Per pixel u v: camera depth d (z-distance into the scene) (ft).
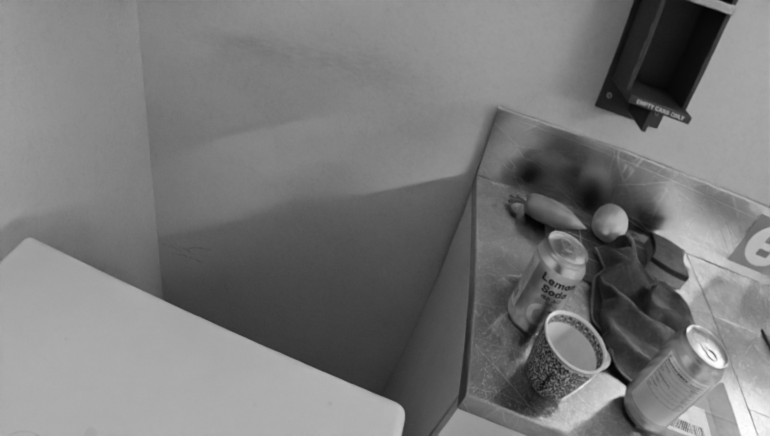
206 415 1.499
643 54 1.392
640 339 1.400
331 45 2.554
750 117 1.292
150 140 3.844
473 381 1.460
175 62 3.259
